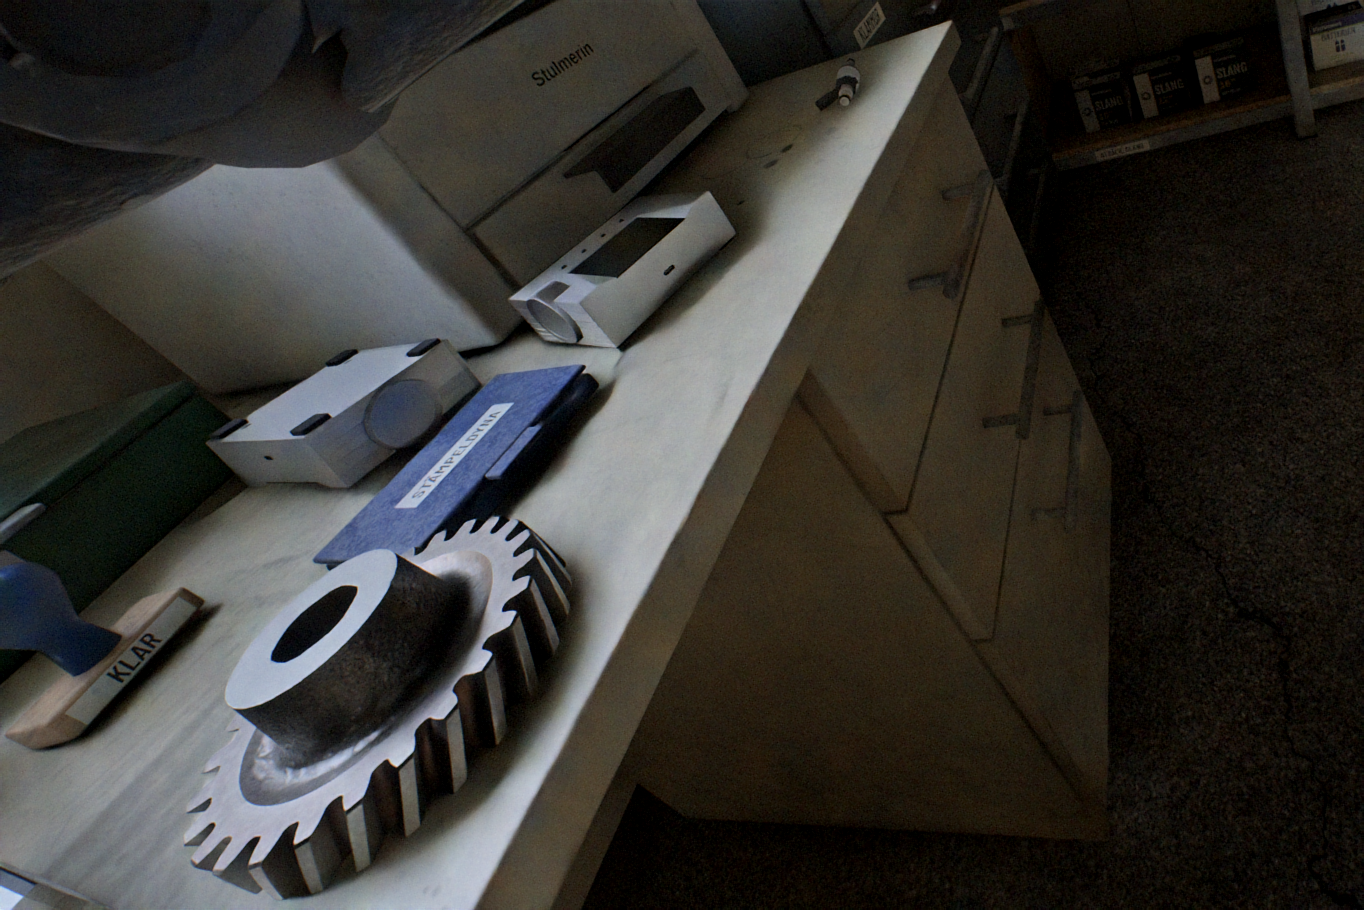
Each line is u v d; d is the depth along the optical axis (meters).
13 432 0.537
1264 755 0.784
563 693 0.240
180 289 0.506
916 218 0.607
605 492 0.318
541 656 0.253
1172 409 1.200
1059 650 0.702
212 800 0.227
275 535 0.390
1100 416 1.243
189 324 0.531
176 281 0.501
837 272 0.431
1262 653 0.864
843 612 0.577
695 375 0.369
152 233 0.473
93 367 0.580
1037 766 0.690
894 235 0.562
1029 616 0.650
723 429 0.325
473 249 0.466
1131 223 1.668
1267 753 0.784
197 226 0.459
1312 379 1.150
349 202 0.416
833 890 0.825
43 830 0.275
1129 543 1.037
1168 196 1.702
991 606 0.582
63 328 0.570
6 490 0.409
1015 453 0.705
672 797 0.908
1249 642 0.878
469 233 0.469
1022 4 1.616
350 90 0.065
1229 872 0.718
